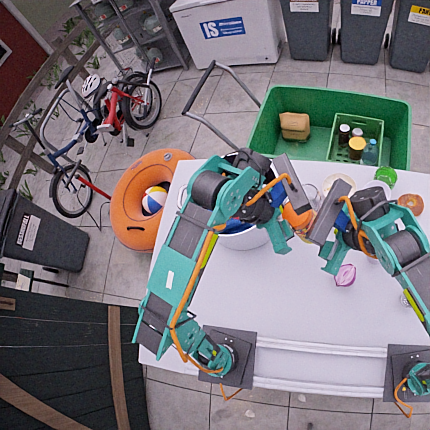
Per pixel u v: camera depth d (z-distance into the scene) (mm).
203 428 1557
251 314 835
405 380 684
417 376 606
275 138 1577
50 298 888
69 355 964
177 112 2047
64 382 886
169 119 2031
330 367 807
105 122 1530
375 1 1425
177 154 1659
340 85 2095
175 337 340
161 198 1687
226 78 2124
